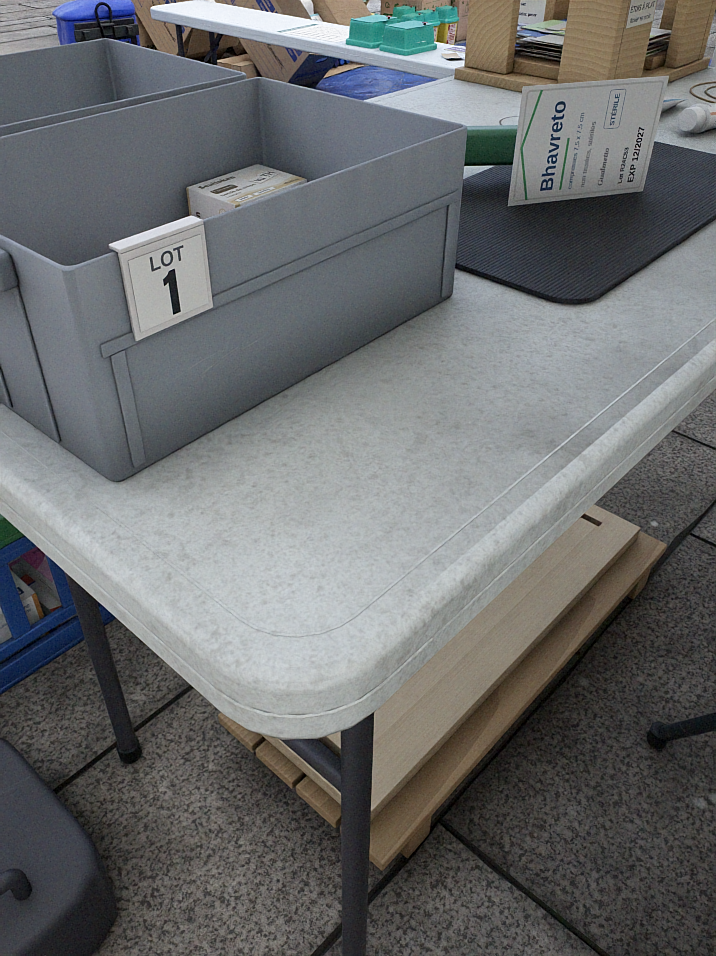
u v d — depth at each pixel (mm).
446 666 1134
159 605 356
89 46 726
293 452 442
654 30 1128
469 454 442
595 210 719
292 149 632
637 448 483
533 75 1082
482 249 649
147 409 411
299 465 433
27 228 530
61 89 724
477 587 384
